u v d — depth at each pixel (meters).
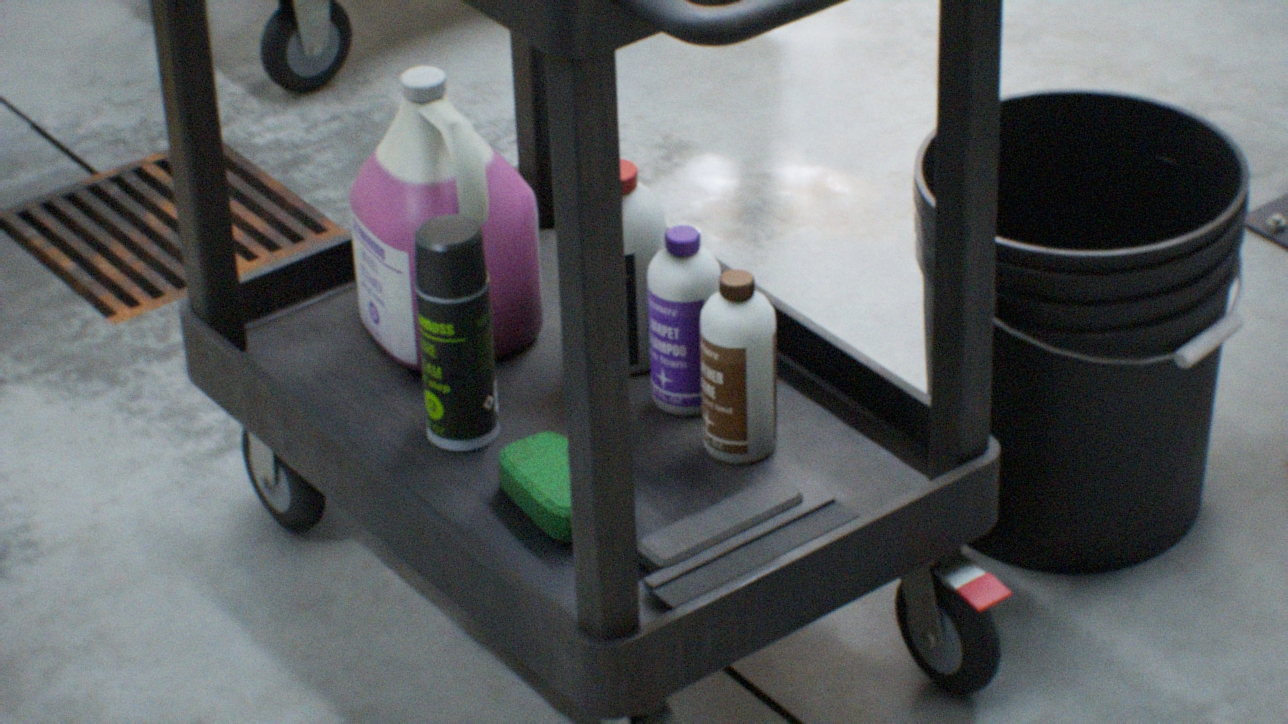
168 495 3.172
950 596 2.808
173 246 3.581
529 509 2.785
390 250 2.925
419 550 2.760
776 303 2.987
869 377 2.898
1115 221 3.106
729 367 2.797
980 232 2.643
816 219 3.578
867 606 2.987
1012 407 2.923
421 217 2.910
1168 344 2.881
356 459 2.798
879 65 3.877
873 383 2.896
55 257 3.562
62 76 3.920
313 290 3.109
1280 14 3.956
